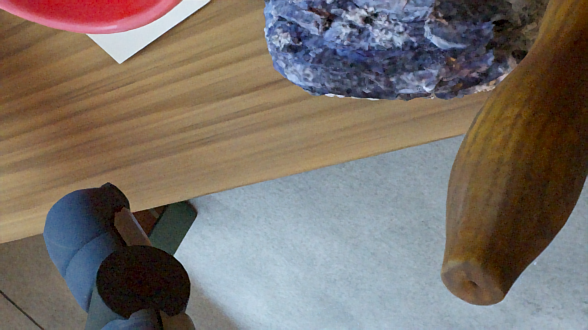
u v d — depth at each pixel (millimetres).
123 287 179
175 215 2231
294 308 2395
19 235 631
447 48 333
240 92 457
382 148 447
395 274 2146
